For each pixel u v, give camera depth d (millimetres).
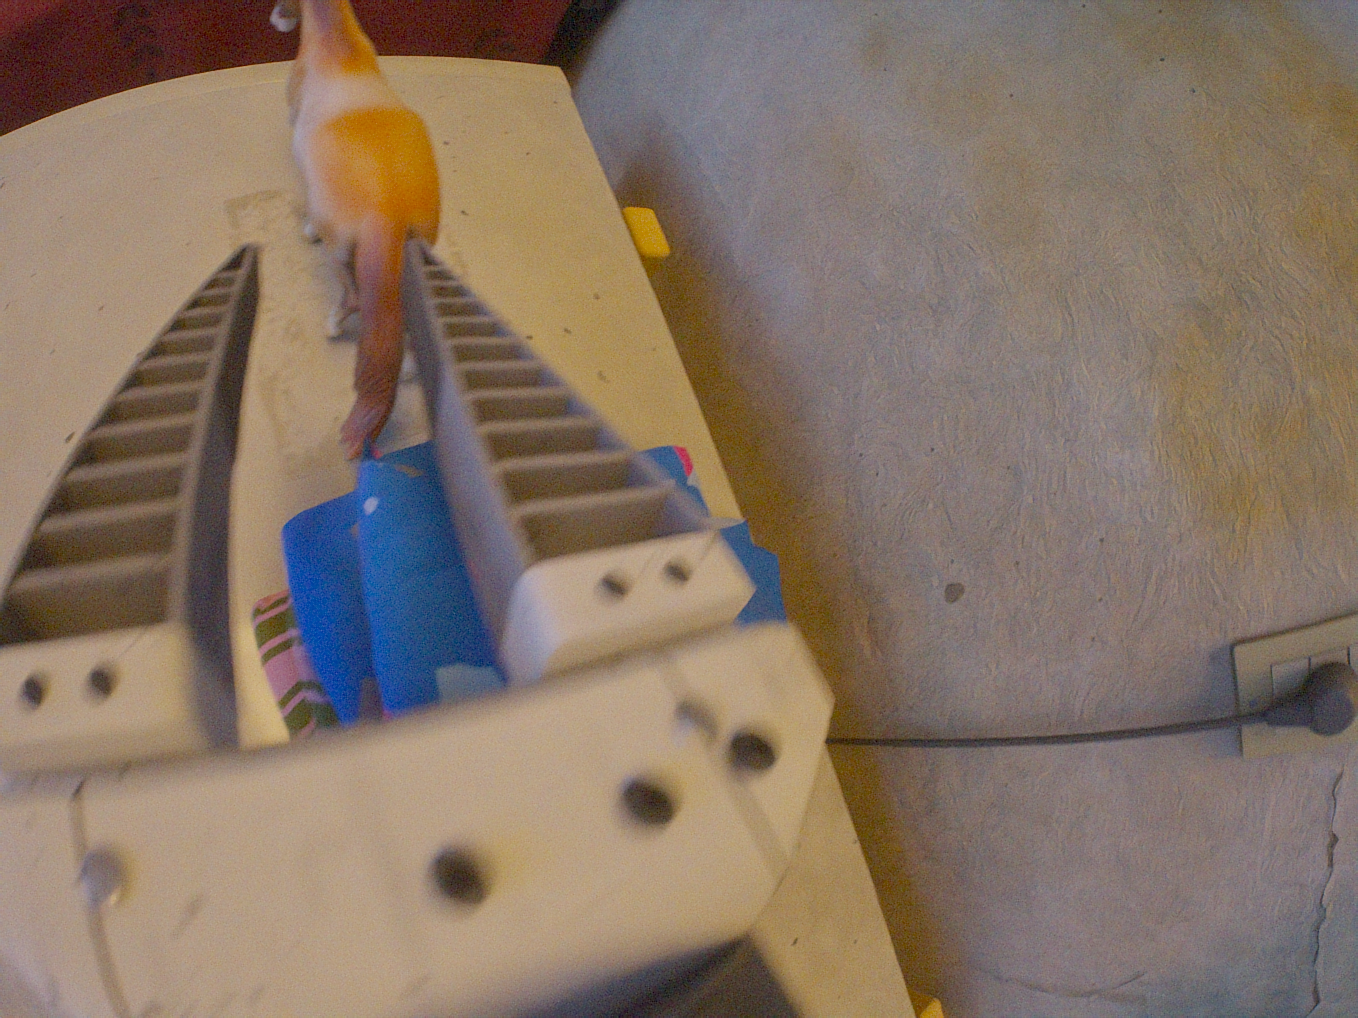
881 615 412
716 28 373
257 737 173
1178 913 215
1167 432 215
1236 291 165
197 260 200
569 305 311
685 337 528
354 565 190
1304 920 128
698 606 78
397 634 177
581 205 338
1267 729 174
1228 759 198
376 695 177
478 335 116
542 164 332
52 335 147
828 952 273
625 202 551
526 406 101
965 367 308
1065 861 298
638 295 340
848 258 355
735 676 67
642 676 62
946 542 350
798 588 485
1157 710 239
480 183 302
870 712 444
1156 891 233
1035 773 317
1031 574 302
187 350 78
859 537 414
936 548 358
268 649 176
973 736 359
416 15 363
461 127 307
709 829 52
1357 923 89
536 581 71
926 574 370
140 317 178
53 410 145
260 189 225
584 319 313
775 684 69
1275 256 141
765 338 442
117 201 172
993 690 339
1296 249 130
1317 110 89
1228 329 174
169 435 63
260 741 174
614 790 52
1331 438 138
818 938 273
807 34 311
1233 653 193
